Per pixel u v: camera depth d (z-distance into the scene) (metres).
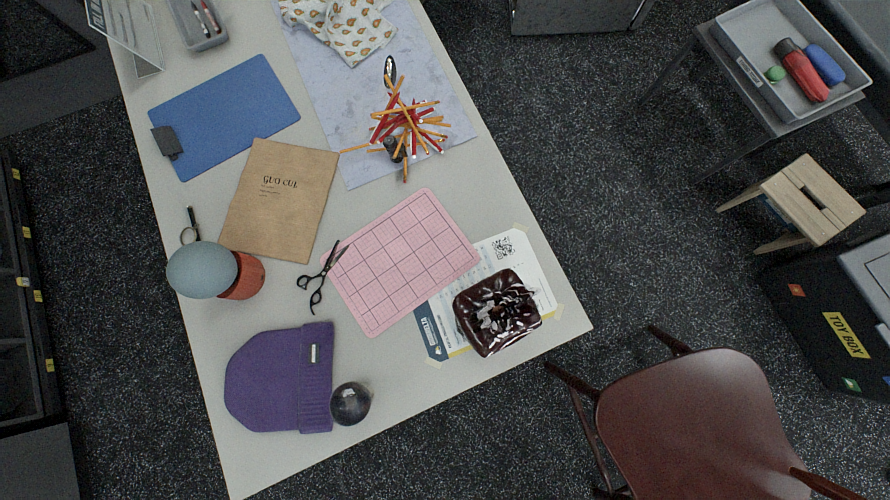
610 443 0.966
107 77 1.611
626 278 1.515
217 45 0.946
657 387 0.997
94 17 0.796
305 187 0.838
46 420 1.433
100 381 1.463
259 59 0.930
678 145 1.652
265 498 1.352
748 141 1.649
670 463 0.954
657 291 1.500
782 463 0.948
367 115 0.885
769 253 1.527
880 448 1.350
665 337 1.324
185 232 0.827
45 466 1.220
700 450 0.962
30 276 1.476
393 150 0.780
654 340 1.454
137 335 1.503
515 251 0.800
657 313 1.479
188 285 0.636
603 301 1.494
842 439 1.359
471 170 0.848
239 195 0.841
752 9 1.284
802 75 1.183
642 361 1.436
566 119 1.696
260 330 0.772
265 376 0.731
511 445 1.375
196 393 1.444
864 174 1.600
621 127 1.680
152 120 0.894
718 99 1.703
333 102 0.895
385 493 1.347
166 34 0.957
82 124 1.742
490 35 1.815
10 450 1.155
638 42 1.786
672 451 0.961
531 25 1.712
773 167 1.617
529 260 0.795
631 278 1.514
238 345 0.765
